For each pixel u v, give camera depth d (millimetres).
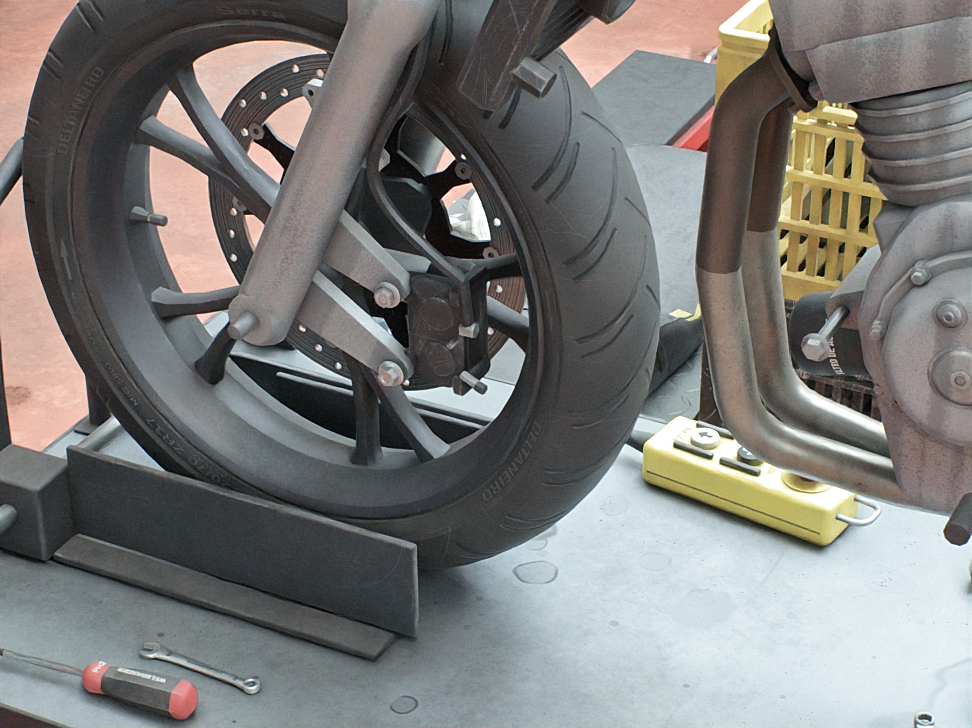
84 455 2018
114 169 1962
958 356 1510
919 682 1894
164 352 2035
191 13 1800
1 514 2016
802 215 2484
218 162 1930
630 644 1942
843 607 1986
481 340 1825
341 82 1678
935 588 2009
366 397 1967
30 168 1961
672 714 1860
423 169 1944
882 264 1559
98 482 2026
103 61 1865
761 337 1785
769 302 1773
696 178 3050
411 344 1819
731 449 2124
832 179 2362
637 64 3491
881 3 1470
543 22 1558
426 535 1940
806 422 1801
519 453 1854
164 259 2069
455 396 2301
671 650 1934
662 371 2788
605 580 2023
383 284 1781
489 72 1576
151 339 2032
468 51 1709
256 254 1803
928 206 1527
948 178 1513
